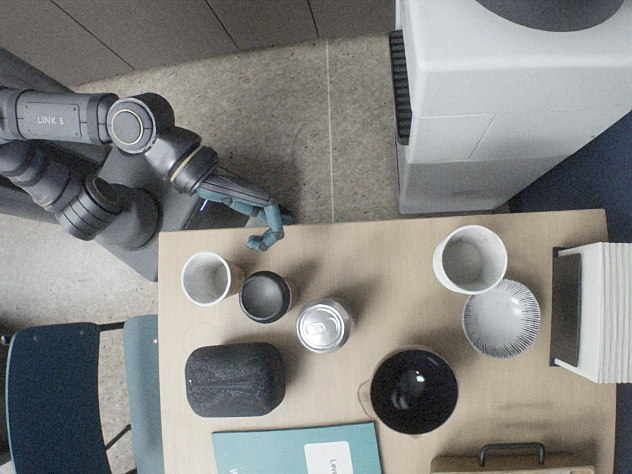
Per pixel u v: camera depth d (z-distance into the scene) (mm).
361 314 559
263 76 1472
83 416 746
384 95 1376
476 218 550
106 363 1414
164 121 433
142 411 889
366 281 565
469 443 504
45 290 1514
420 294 549
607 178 646
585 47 362
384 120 1363
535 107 475
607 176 645
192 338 597
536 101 458
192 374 488
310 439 535
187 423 578
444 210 1232
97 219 678
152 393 893
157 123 417
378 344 549
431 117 518
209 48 1363
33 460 604
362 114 1380
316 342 447
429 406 495
